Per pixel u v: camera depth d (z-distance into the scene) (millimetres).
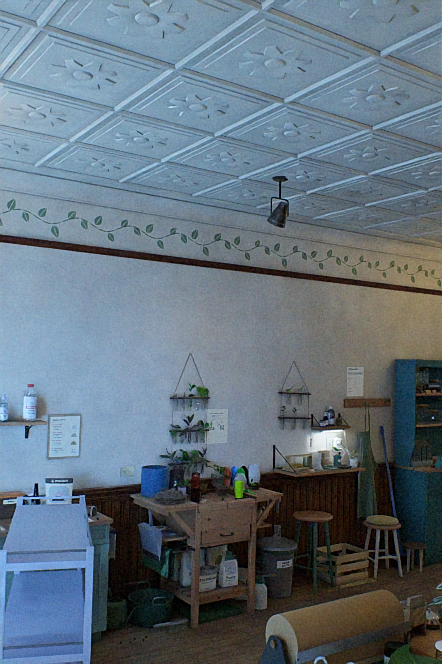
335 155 3980
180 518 4620
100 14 2432
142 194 5002
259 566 5420
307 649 1917
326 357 6156
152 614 4625
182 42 2628
